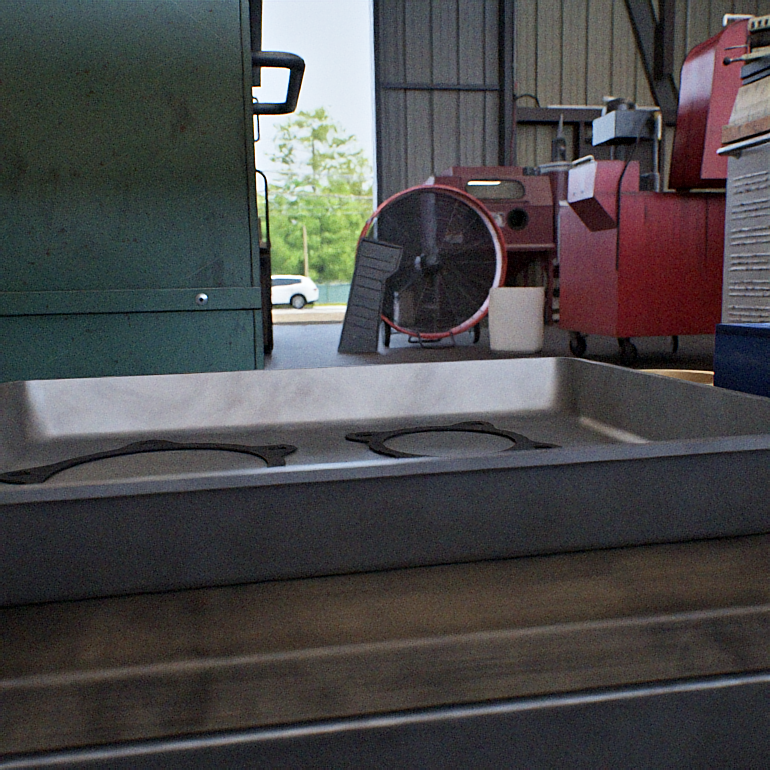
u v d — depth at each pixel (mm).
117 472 414
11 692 202
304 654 215
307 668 215
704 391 405
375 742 219
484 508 267
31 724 204
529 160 8743
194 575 253
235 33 989
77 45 961
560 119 8537
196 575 253
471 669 223
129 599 253
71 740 207
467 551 272
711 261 3975
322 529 257
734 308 2529
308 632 226
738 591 249
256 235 1027
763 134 2351
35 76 957
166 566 250
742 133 2420
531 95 8408
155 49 976
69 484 231
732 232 2523
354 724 218
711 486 283
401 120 8446
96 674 206
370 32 8228
